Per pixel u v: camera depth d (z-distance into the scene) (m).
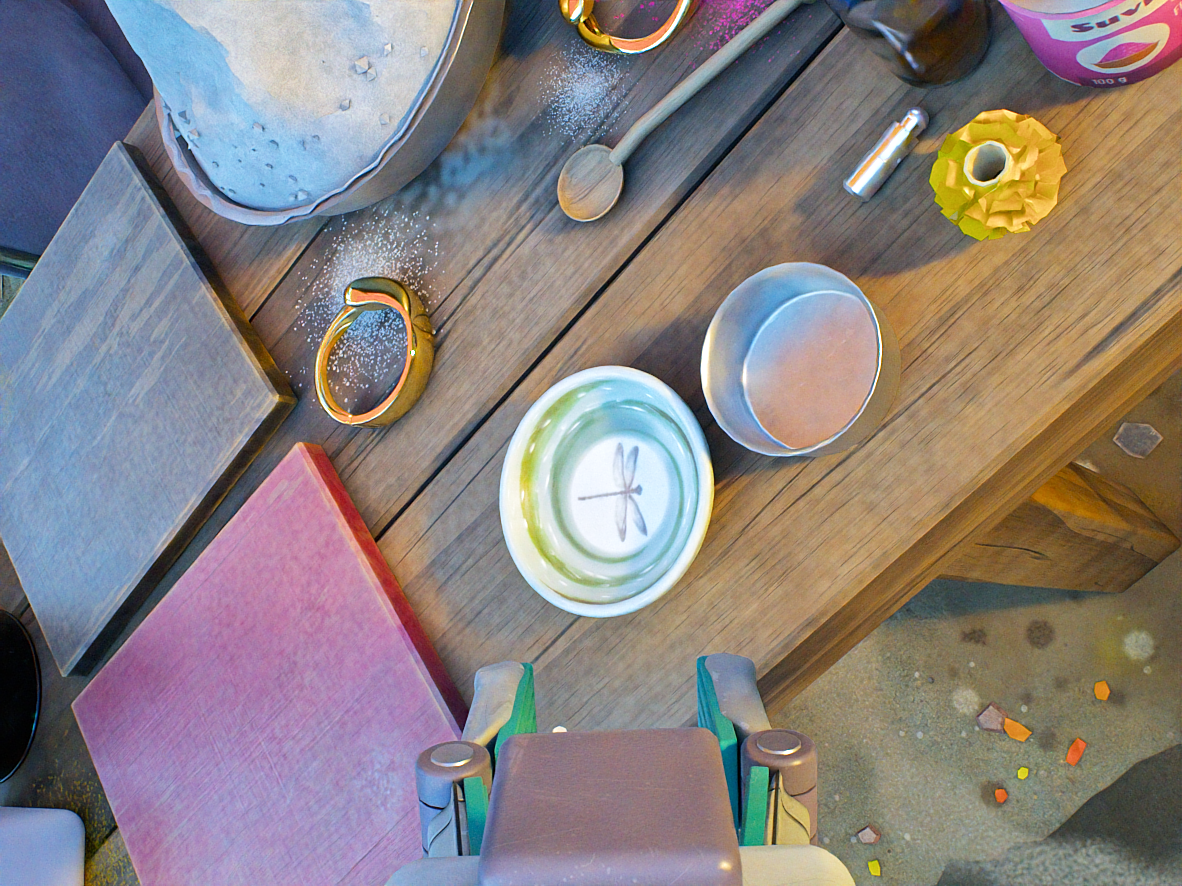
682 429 0.457
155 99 0.599
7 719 0.666
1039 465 0.479
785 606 0.443
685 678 0.462
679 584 0.468
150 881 0.592
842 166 0.450
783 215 0.461
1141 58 0.378
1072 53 0.376
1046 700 1.114
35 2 1.142
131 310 0.650
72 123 1.033
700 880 0.143
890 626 1.201
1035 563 0.770
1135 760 1.068
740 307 0.441
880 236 0.439
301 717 0.548
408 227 0.567
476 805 0.225
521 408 0.519
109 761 0.619
